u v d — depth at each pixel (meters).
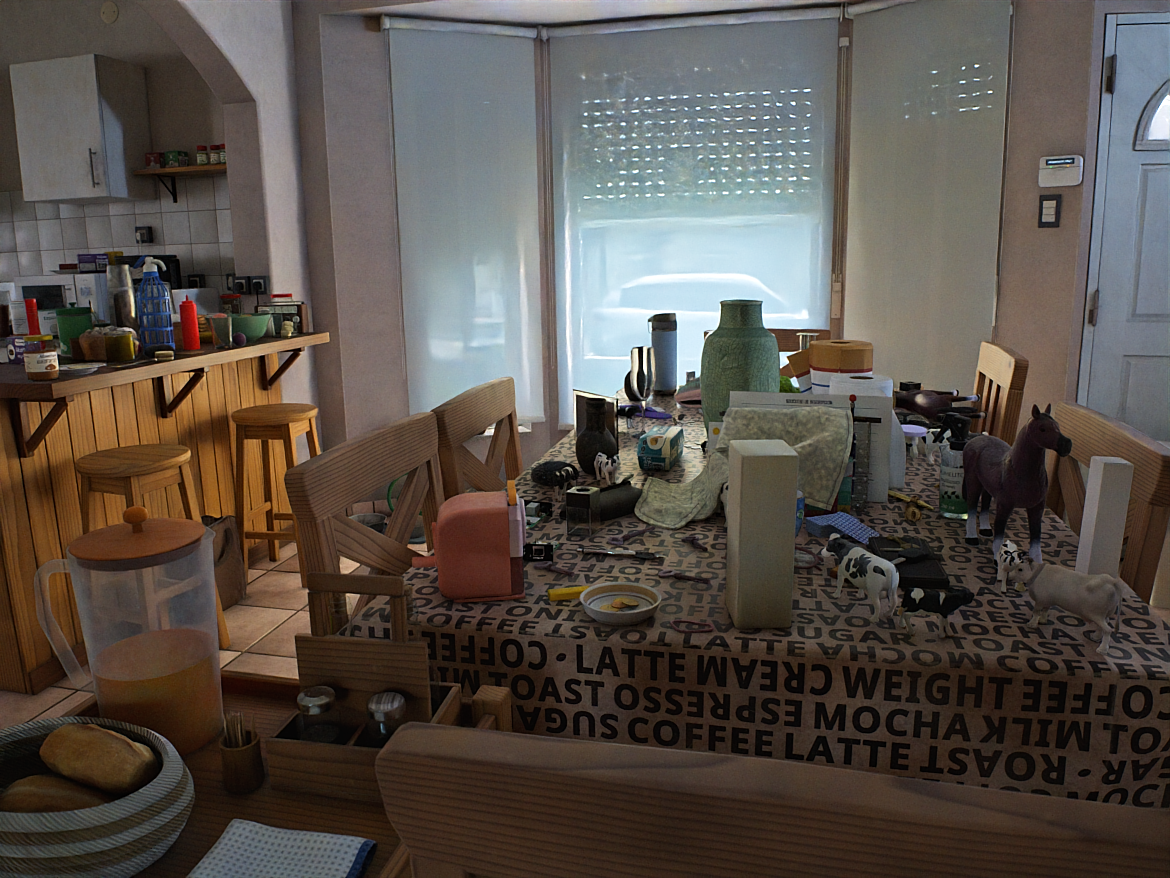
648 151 3.917
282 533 3.197
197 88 3.784
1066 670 0.876
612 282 4.078
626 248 4.031
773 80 3.732
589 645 0.991
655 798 0.465
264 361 3.492
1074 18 2.993
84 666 2.592
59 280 3.682
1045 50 3.085
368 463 1.365
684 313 4.031
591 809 0.478
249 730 0.796
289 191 3.661
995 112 3.220
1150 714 0.855
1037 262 3.230
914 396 2.265
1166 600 2.844
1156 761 0.872
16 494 2.352
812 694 0.938
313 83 3.656
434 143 3.832
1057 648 0.923
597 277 4.090
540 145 4.059
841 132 3.730
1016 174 3.237
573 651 0.997
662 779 0.465
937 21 3.327
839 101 3.726
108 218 4.023
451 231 3.934
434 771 0.500
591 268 4.088
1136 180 3.020
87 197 3.677
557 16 3.739
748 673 0.951
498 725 0.870
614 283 4.077
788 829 0.448
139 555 0.774
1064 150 3.094
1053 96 3.091
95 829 0.623
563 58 3.918
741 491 0.960
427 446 1.586
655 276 4.026
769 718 0.955
